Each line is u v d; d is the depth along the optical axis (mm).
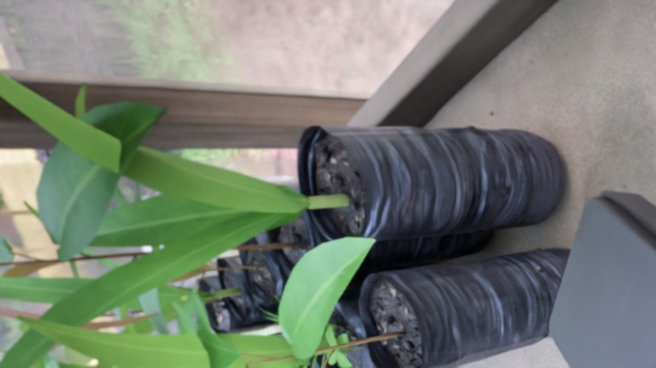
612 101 312
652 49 285
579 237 89
